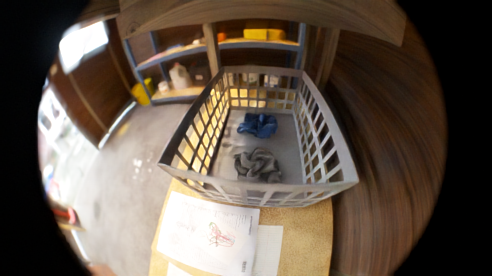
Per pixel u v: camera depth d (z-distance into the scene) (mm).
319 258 166
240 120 509
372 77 176
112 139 889
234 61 1143
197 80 1069
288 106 572
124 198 501
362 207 183
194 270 163
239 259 195
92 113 654
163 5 77
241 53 1062
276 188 136
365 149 226
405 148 89
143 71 1245
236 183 137
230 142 437
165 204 294
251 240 231
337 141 180
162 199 540
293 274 150
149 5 69
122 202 479
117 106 1067
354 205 218
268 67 377
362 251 101
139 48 943
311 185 121
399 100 101
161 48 1001
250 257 198
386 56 102
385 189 126
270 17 306
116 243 264
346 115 328
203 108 1056
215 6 129
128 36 106
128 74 1121
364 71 203
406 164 81
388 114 141
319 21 195
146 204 506
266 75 903
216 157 399
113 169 642
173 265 165
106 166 654
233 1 111
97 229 255
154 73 1284
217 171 366
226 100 487
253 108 535
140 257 268
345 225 220
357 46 196
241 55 1080
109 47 602
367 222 142
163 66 1160
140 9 69
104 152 765
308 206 278
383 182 138
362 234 137
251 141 436
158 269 141
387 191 118
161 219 256
